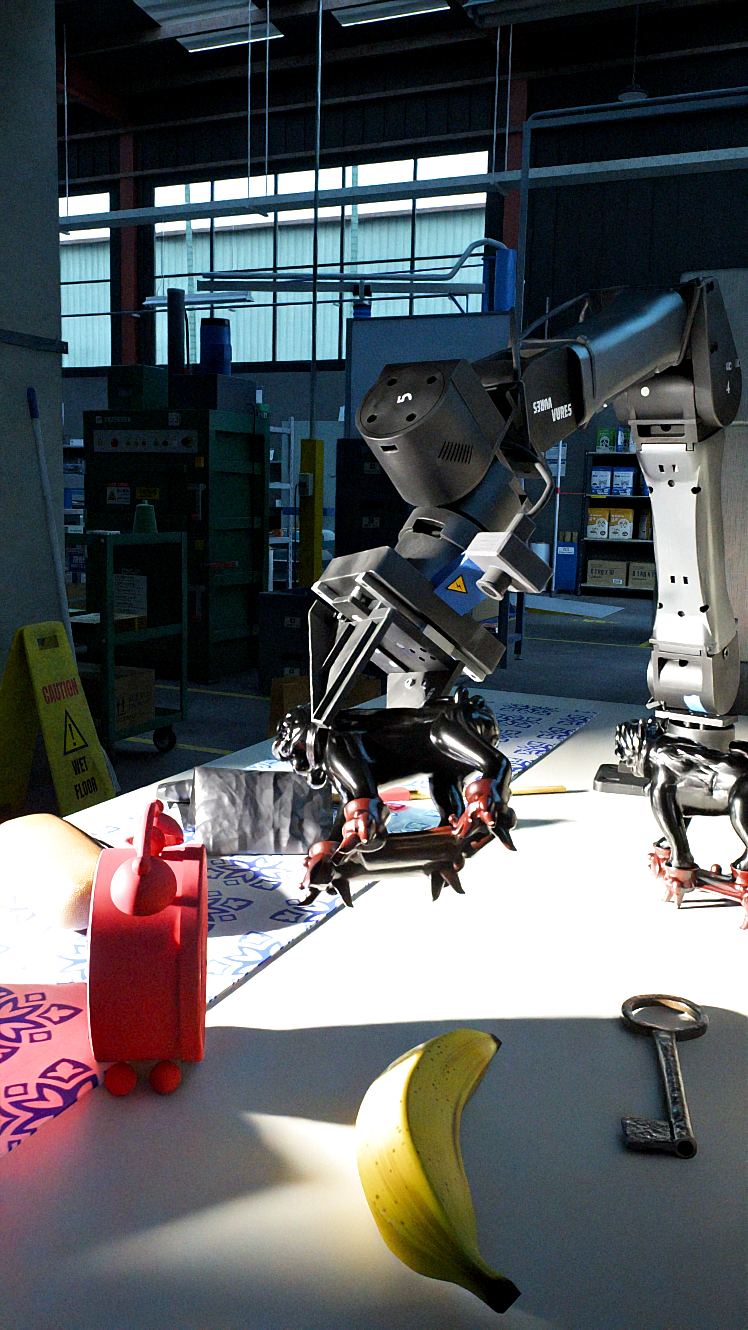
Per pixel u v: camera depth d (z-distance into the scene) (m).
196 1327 0.360
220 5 11.267
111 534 3.727
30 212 3.419
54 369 3.578
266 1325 0.361
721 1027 0.574
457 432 0.615
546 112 5.976
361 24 11.390
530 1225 0.414
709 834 0.906
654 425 0.903
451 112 11.782
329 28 11.516
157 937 0.472
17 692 3.199
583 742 1.235
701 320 0.830
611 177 9.431
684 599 0.954
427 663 0.643
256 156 12.807
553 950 0.666
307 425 12.442
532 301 11.685
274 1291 0.377
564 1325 0.365
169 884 0.472
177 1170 0.442
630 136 11.032
